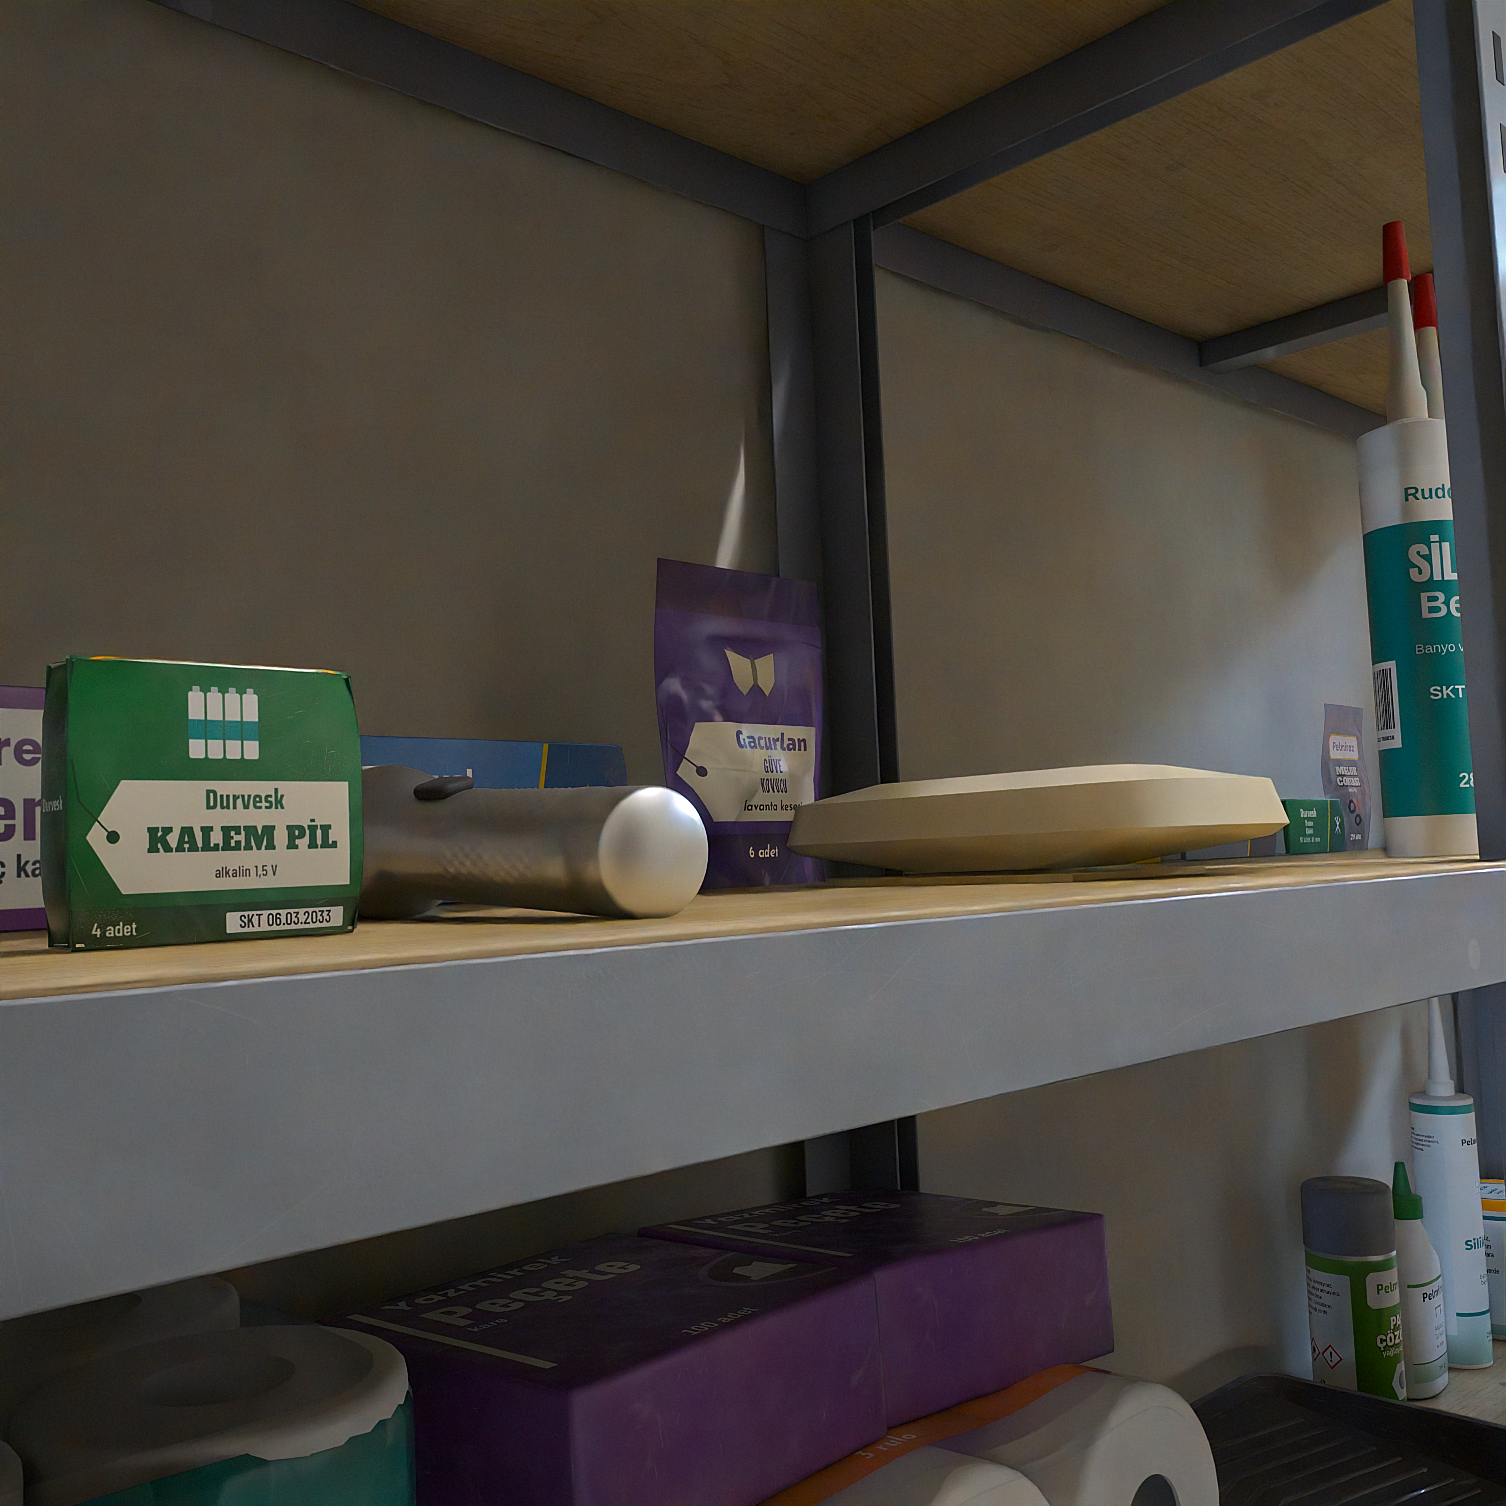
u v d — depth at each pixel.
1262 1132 1.220
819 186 0.891
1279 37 0.704
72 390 0.612
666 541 0.828
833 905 0.371
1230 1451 0.949
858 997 0.300
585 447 0.794
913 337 0.993
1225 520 1.261
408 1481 0.409
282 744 0.306
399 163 0.729
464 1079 0.236
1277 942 0.419
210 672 0.297
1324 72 0.792
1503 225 0.585
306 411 0.684
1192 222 0.977
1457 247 0.623
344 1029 0.223
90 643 0.609
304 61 0.698
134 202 0.636
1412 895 0.483
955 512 1.008
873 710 0.855
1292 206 0.958
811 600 0.751
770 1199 0.841
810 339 0.896
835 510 0.880
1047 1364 0.626
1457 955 0.503
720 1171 0.817
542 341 0.780
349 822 0.314
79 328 0.616
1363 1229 1.094
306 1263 0.650
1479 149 0.618
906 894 0.445
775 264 0.880
